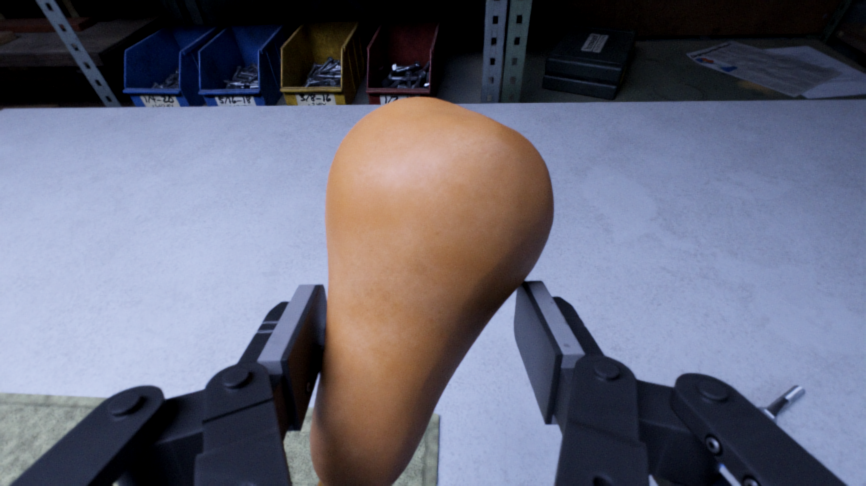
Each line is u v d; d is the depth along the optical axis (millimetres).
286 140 740
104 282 513
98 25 1107
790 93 907
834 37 1130
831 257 495
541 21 1139
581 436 63
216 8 1197
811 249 505
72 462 64
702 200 579
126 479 74
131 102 1239
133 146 747
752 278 477
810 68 991
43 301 495
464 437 364
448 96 964
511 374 405
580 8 1108
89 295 499
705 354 412
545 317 103
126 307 483
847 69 981
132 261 537
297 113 812
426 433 364
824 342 416
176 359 431
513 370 408
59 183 672
